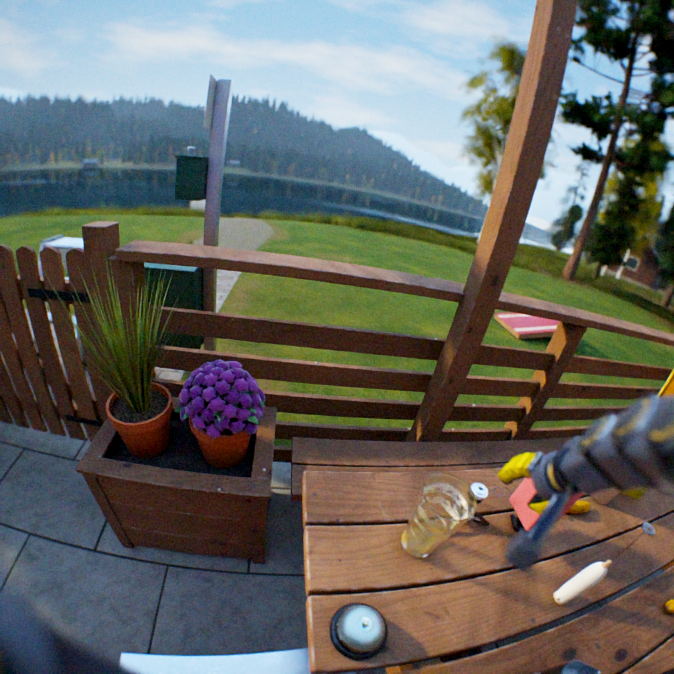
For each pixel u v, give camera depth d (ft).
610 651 0.991
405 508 1.846
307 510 1.731
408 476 2.088
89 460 2.413
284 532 3.833
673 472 0.304
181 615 2.592
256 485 2.685
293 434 4.255
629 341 15.962
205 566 3.175
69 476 3.621
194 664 1.128
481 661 1.040
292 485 2.983
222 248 3.178
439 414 3.816
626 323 4.174
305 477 1.947
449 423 6.519
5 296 2.813
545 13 1.802
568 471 0.747
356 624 1.096
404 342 3.714
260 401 2.738
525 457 1.036
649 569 1.417
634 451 0.440
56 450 3.901
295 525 3.959
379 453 3.577
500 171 2.706
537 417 4.600
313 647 1.070
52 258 2.727
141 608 2.518
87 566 2.691
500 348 3.922
